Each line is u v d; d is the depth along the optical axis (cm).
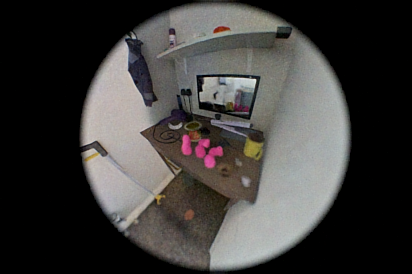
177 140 42.6
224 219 59.2
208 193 82.6
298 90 16.8
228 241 24.5
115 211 39.6
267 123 46.9
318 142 8.1
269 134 37.5
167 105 63.2
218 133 48.2
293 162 12.4
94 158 28.4
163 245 43.2
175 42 39.6
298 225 5.9
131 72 32.0
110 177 36.9
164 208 67.1
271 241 8.0
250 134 33.7
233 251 16.0
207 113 66.4
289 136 17.1
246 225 19.0
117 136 37.9
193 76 53.6
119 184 42.4
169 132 48.7
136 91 40.2
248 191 23.0
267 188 18.6
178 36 40.4
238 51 33.7
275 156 21.8
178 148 37.9
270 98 39.0
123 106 36.8
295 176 10.5
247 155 34.1
